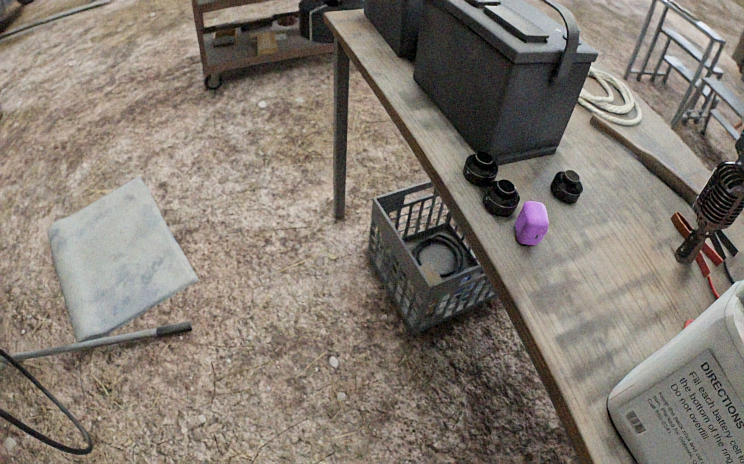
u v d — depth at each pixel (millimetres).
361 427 1100
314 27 2054
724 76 3122
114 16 2904
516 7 565
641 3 4272
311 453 1050
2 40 3023
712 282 483
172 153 1747
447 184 589
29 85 2266
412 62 801
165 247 1434
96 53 2453
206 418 1091
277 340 1251
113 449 1000
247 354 1219
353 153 1757
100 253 1410
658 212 582
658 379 306
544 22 538
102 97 2066
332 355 1229
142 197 1578
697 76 1803
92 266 1374
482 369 1207
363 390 1166
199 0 1765
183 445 1036
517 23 487
